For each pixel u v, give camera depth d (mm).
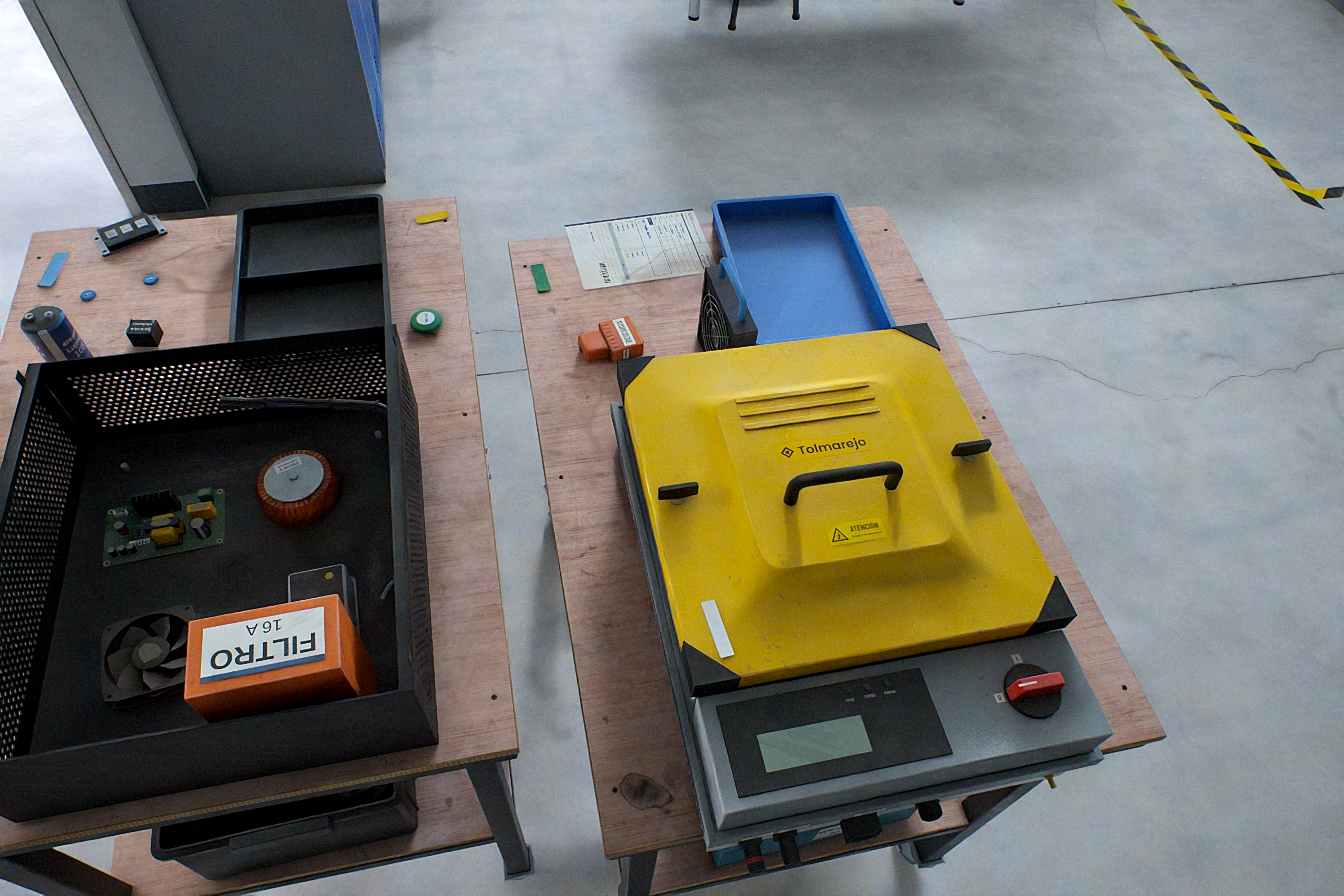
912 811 1308
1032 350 2429
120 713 931
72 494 1062
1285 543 2106
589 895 1584
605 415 1200
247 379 1202
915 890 1619
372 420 1170
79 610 994
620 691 978
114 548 1026
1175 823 1714
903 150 2928
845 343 1083
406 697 822
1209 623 1971
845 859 1643
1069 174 2902
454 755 928
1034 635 897
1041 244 2690
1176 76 3289
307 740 854
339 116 2485
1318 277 2673
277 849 1200
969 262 2624
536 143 2840
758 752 811
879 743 822
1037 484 2166
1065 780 1750
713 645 844
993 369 2380
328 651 806
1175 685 1880
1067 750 857
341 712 819
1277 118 3163
